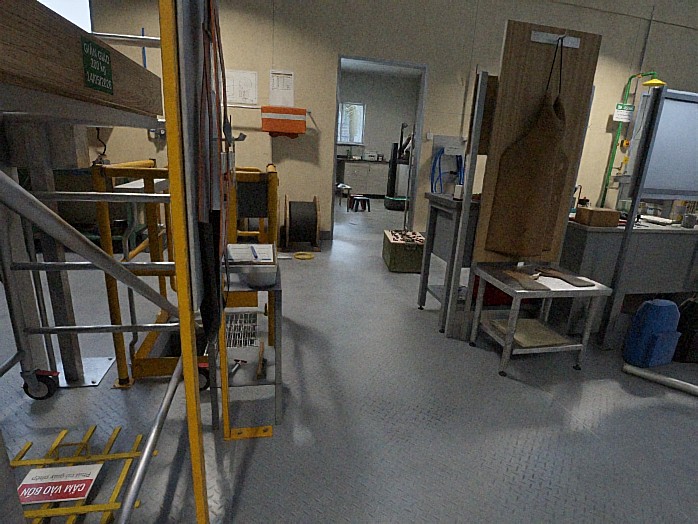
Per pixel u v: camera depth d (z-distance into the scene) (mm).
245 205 1698
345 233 5363
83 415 1579
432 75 4590
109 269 751
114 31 3837
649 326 2131
